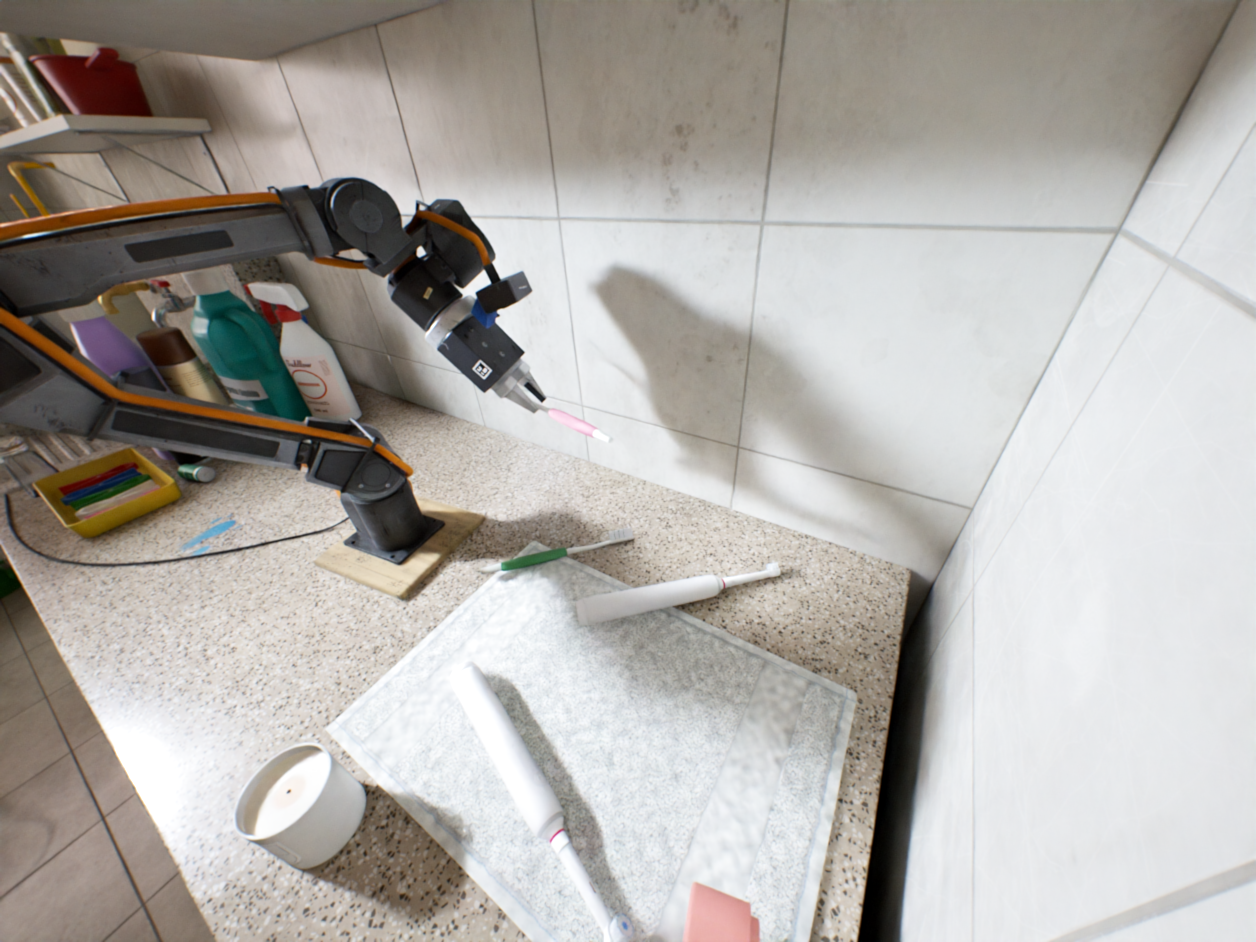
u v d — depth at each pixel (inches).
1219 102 8.89
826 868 11.86
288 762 12.54
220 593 20.67
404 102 22.06
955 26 11.55
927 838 11.55
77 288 12.21
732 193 16.33
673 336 20.71
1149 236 10.04
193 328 30.95
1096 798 6.16
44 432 39.36
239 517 25.27
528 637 17.87
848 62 12.95
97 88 29.08
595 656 17.05
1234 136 7.99
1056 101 11.30
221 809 13.55
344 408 33.57
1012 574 11.59
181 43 22.04
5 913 38.14
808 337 17.50
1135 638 6.41
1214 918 4.19
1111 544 7.71
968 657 12.82
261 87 27.14
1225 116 8.50
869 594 19.10
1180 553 6.08
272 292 29.14
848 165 14.15
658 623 18.15
